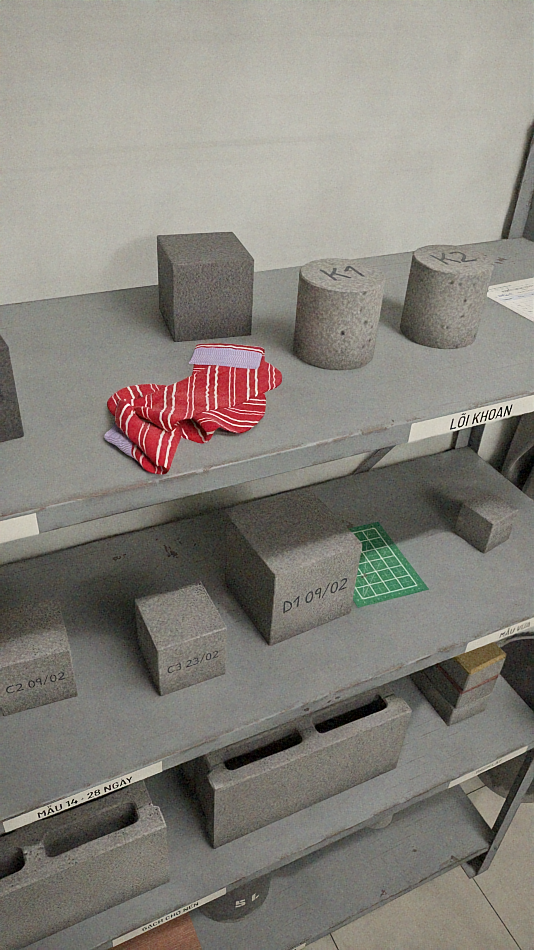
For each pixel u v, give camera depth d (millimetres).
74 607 1148
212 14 899
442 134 1136
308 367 872
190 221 1038
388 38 1013
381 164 1120
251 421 766
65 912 1160
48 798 898
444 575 1249
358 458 1476
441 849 1781
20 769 927
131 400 773
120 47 876
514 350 937
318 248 1156
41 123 885
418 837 1802
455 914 1805
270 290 1051
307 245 1144
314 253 1158
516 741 1514
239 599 1164
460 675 1457
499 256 1214
